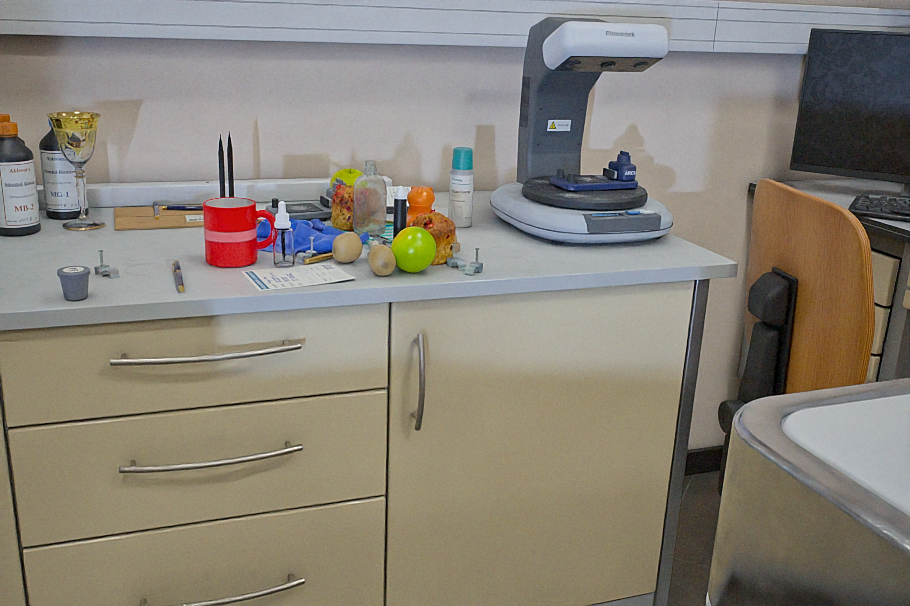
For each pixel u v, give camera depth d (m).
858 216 1.969
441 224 1.448
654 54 1.607
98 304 1.217
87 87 1.726
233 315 1.300
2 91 1.680
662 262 1.534
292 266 1.424
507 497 1.563
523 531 1.598
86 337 1.240
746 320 1.676
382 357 1.401
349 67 1.881
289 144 1.888
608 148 2.144
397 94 1.933
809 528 0.462
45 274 1.334
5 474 1.259
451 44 1.878
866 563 0.428
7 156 1.485
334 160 1.931
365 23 1.806
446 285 1.375
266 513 1.420
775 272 1.507
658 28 1.605
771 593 0.494
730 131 2.244
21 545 1.319
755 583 0.506
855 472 0.467
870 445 0.497
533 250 1.576
